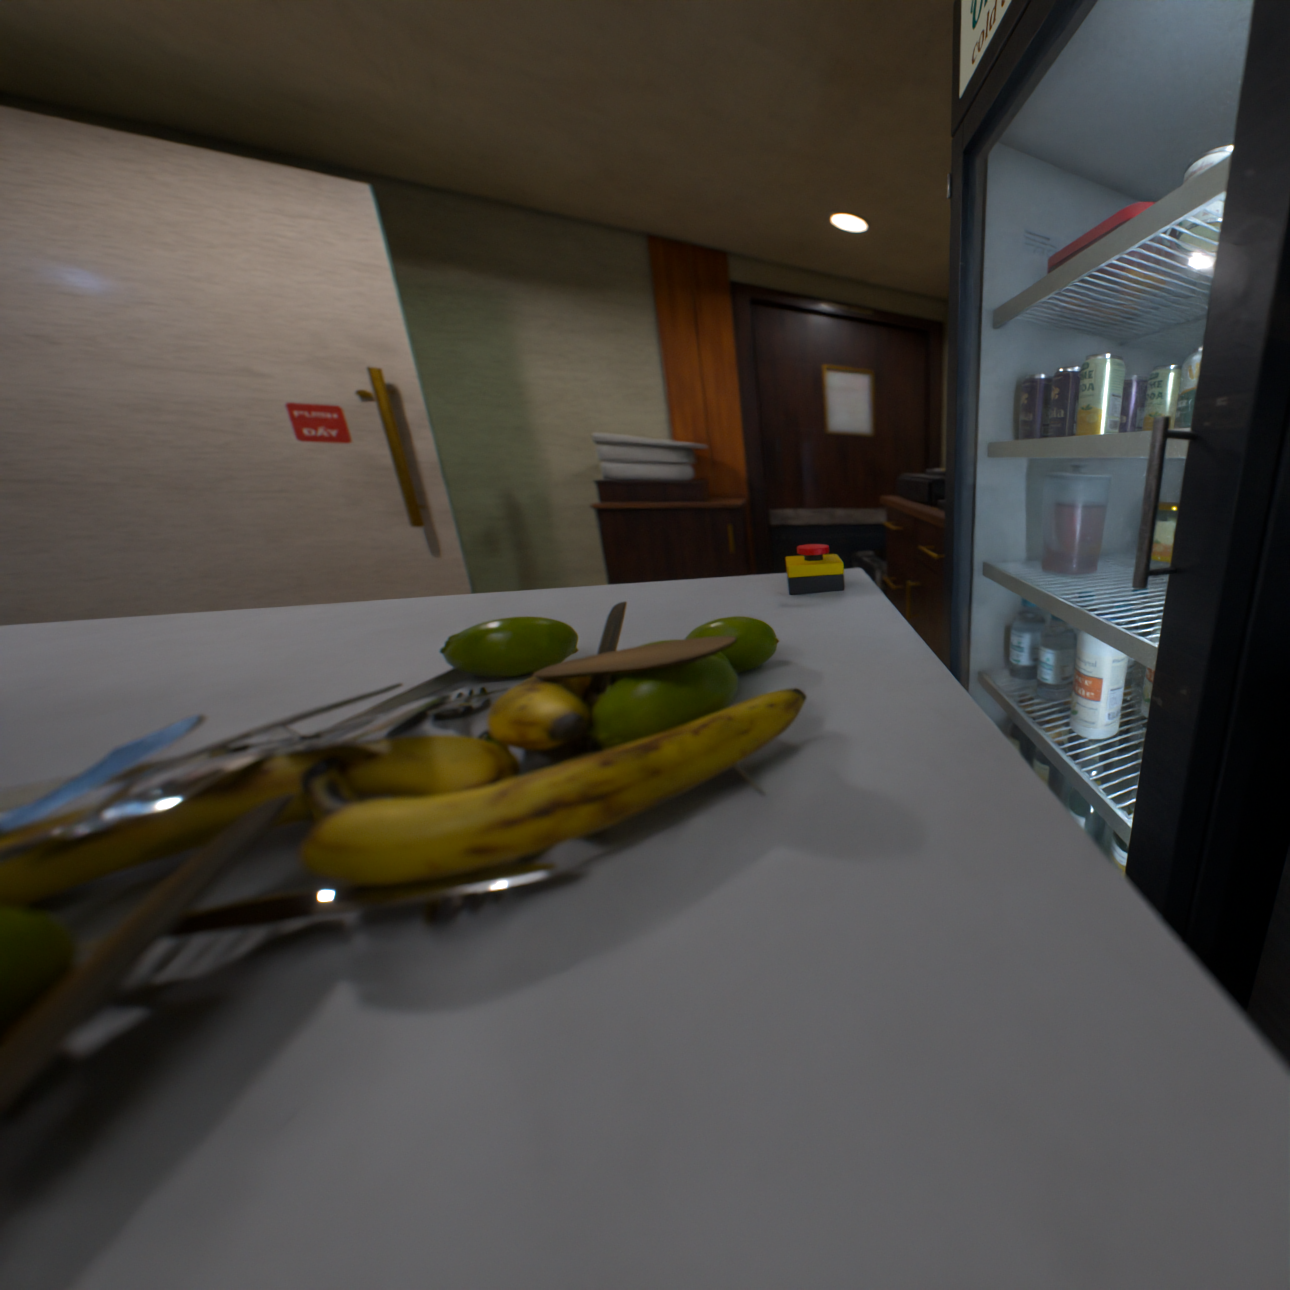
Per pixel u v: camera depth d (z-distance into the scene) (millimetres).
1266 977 375
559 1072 134
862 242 1894
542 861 203
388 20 983
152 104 1262
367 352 1353
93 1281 98
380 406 1354
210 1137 119
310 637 422
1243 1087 137
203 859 157
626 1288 100
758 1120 126
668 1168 117
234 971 156
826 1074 136
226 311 1226
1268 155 269
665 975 160
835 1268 103
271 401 1295
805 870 203
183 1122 122
